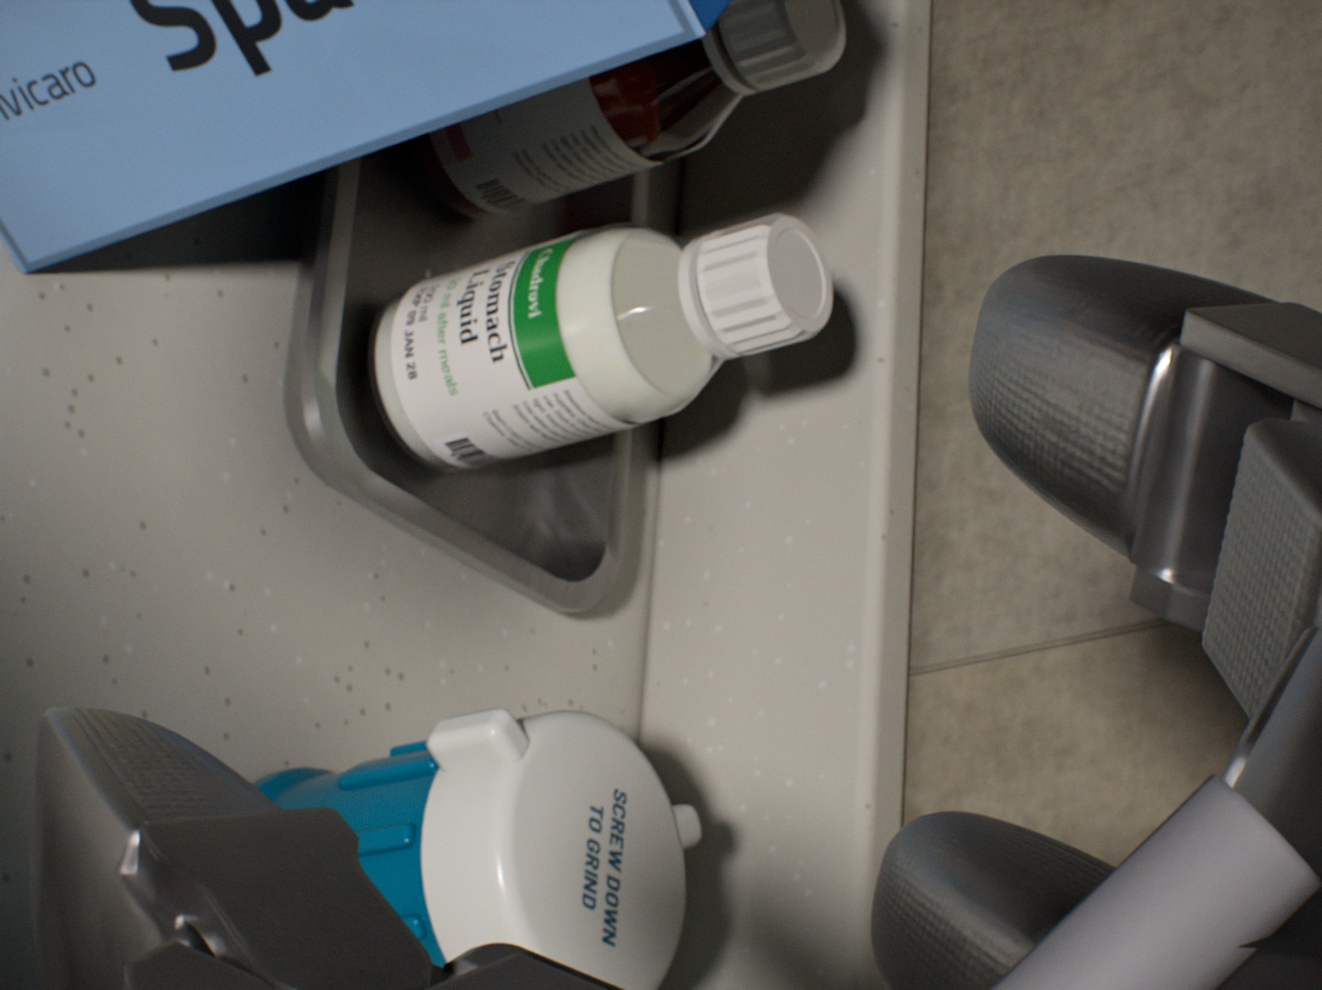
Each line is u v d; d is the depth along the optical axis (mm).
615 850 594
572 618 734
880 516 728
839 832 696
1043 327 264
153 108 565
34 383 601
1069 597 710
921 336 769
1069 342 260
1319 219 709
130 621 610
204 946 196
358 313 688
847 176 777
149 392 628
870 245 762
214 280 652
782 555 739
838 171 779
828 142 785
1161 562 254
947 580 733
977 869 281
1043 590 715
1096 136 760
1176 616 253
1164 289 260
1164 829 146
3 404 592
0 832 569
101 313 621
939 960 281
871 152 775
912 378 753
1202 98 744
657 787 610
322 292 648
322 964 183
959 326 762
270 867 194
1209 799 145
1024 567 721
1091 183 755
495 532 714
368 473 647
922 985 284
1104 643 698
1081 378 258
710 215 801
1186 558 254
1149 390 252
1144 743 681
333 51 541
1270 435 231
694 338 671
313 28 540
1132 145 752
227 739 626
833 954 683
